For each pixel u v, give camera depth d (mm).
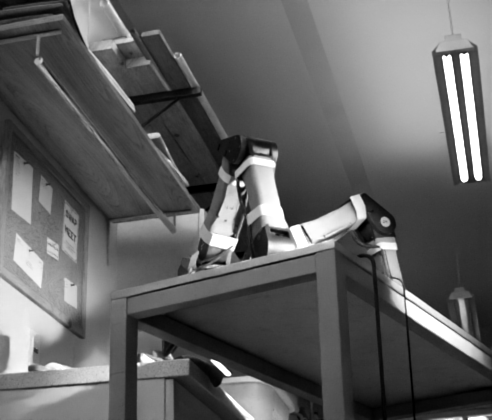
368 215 2635
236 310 2033
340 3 4244
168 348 2353
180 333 2077
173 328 2060
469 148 4702
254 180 2186
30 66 2841
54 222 3256
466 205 6073
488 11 4309
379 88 4861
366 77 4770
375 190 5859
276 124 5150
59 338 3211
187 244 3767
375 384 2564
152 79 3883
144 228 3833
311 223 2576
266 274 1811
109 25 4042
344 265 1776
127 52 3783
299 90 4862
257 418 3594
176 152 4414
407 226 6328
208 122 4189
